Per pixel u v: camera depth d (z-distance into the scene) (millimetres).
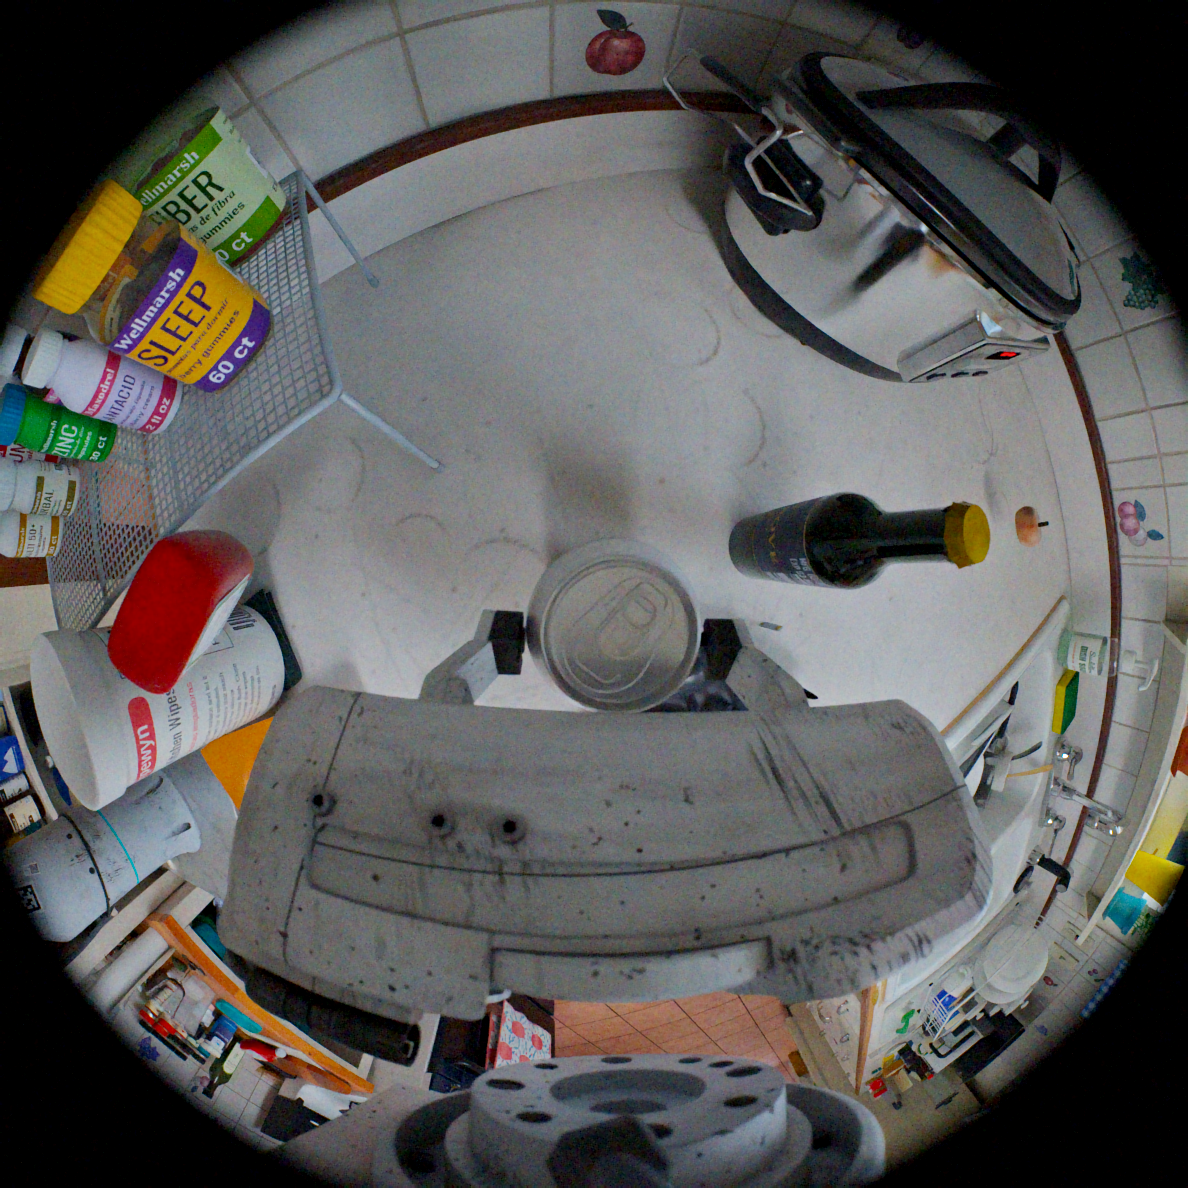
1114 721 270
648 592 125
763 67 123
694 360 284
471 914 57
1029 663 337
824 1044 1090
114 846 158
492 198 248
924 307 158
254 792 64
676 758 84
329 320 256
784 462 296
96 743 80
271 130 81
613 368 280
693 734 89
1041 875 396
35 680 68
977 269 107
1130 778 212
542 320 273
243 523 266
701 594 299
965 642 328
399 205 211
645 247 271
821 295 206
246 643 225
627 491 289
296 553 273
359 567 279
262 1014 357
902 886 54
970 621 326
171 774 285
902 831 67
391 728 85
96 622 120
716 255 276
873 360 242
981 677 336
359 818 66
